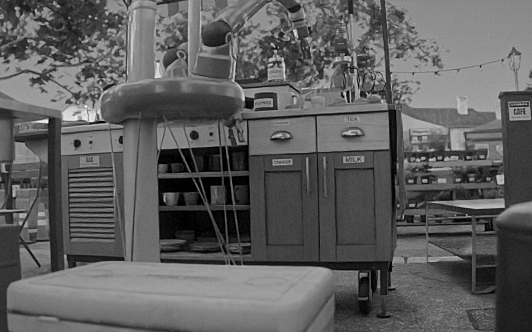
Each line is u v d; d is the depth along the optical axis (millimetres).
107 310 780
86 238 2577
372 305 2405
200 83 1681
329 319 943
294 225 2262
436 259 3747
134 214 1692
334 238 2202
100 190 2548
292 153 2262
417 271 3274
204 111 1738
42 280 897
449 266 3386
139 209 1761
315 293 821
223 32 1756
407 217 5723
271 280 895
